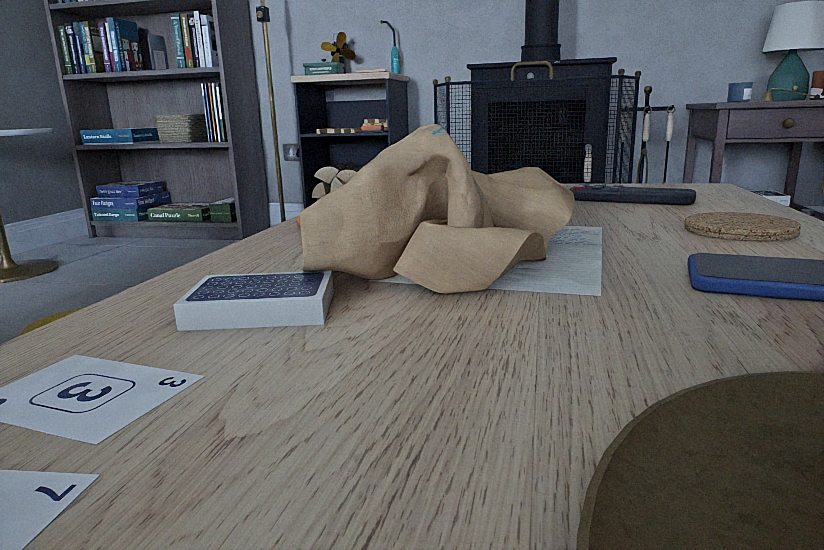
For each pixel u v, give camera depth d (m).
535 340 0.310
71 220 2.922
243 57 2.681
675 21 2.358
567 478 0.194
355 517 0.178
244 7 2.674
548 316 0.346
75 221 2.947
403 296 0.391
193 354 0.306
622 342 0.304
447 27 2.558
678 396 0.220
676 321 0.331
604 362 0.281
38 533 0.175
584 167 2.036
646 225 0.599
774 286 0.363
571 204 0.469
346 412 0.241
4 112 2.558
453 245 0.369
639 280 0.411
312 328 0.338
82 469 0.207
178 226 2.799
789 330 0.313
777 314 0.338
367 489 0.191
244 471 0.203
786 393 0.229
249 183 2.776
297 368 0.285
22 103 2.644
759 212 0.651
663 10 2.356
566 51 2.479
